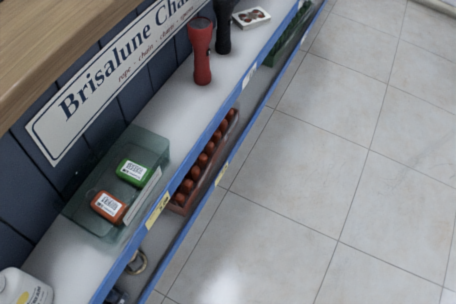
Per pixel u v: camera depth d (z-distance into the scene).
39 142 0.456
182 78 0.742
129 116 0.661
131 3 0.458
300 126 1.473
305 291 1.098
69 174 0.555
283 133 1.451
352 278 1.120
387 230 1.218
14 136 0.412
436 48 1.835
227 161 0.885
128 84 0.612
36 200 0.495
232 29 0.840
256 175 1.338
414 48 1.817
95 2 0.419
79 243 0.535
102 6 0.413
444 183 1.332
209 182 0.865
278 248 1.180
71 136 0.520
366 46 1.796
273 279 1.120
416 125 1.499
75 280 0.501
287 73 1.649
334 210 1.262
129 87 0.619
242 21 0.834
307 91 1.588
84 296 0.488
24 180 0.455
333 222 1.236
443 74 1.709
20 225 0.477
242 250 1.175
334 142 1.432
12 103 0.340
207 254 1.164
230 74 0.751
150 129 0.665
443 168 1.372
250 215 1.247
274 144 1.419
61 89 0.457
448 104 1.584
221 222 1.230
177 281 1.109
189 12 0.698
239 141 0.919
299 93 1.579
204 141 0.655
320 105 1.543
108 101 0.576
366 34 1.859
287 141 1.429
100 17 0.414
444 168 1.372
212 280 1.115
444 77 1.696
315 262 1.153
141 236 0.552
